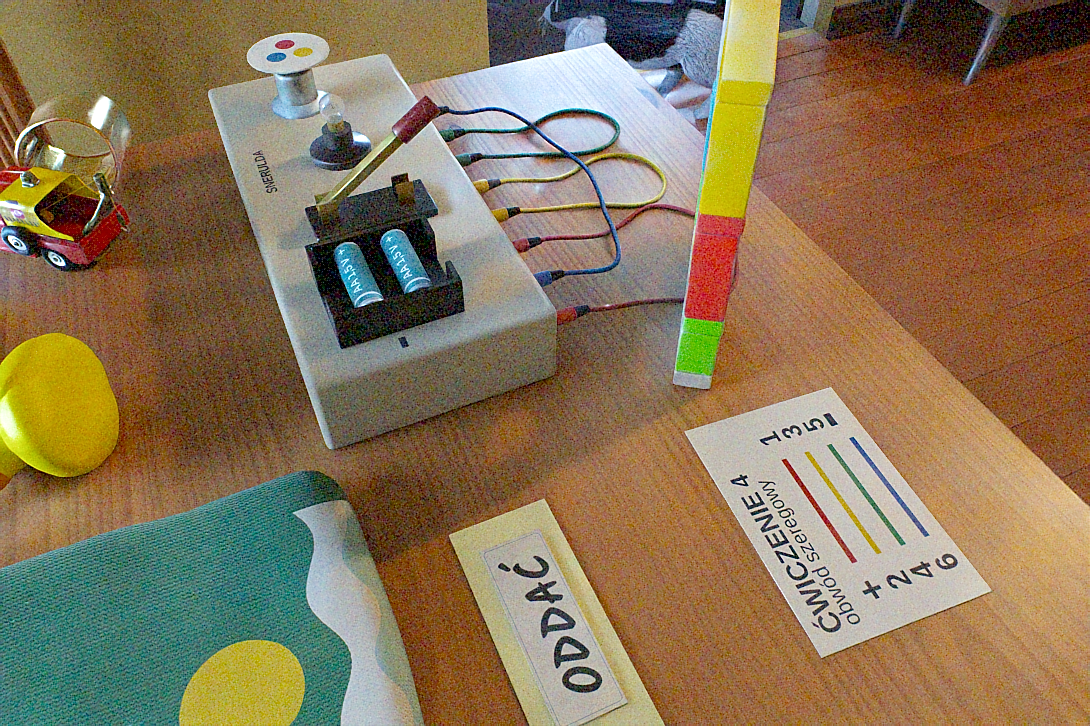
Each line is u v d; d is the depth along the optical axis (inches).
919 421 17.57
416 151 20.69
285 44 21.32
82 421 15.81
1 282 20.46
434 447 17.10
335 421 16.36
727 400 17.95
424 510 16.08
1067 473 52.84
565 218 22.19
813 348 18.99
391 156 20.55
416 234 17.79
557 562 15.28
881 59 88.67
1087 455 53.79
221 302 19.99
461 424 17.50
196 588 14.34
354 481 16.53
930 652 14.20
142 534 14.90
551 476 16.62
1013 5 77.46
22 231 19.67
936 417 17.64
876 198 72.21
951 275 65.49
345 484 16.48
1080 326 61.70
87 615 13.99
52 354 15.98
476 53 75.55
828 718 13.46
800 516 15.97
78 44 61.63
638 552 15.48
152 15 62.37
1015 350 60.05
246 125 21.48
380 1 68.73
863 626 14.48
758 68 12.94
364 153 20.27
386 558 15.39
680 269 20.82
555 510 16.09
